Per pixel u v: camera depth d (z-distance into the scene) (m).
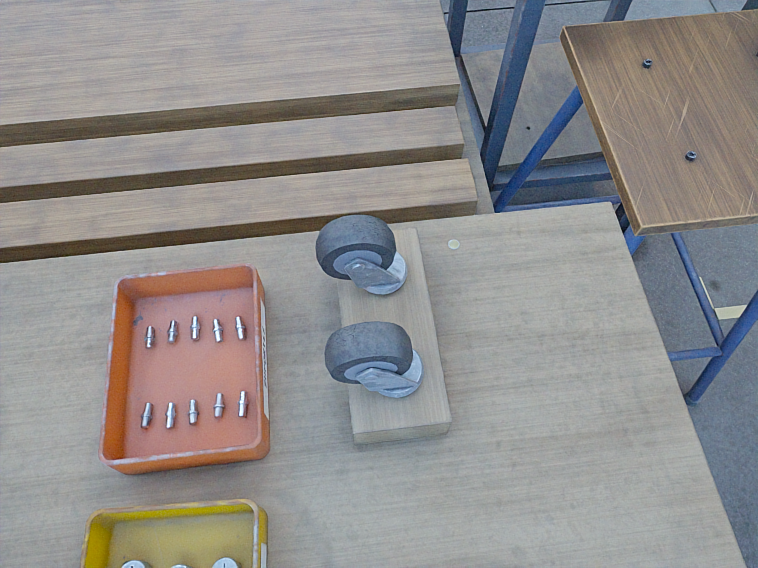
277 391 0.396
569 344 0.411
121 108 0.827
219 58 0.872
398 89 0.843
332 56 0.873
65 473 0.372
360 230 0.347
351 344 0.315
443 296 0.429
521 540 0.353
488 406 0.391
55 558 0.350
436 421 0.356
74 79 0.854
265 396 0.375
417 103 0.872
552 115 1.170
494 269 0.439
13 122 0.816
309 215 0.755
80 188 0.798
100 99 0.836
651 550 0.350
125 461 0.341
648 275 1.272
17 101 0.834
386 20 0.909
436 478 0.370
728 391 1.153
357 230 0.346
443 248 0.447
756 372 1.171
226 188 0.775
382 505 0.363
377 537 0.354
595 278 0.435
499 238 0.451
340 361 0.318
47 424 0.387
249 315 0.419
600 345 0.410
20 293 0.431
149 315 0.419
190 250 0.447
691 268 1.046
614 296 0.428
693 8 1.667
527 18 0.792
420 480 0.369
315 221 0.764
